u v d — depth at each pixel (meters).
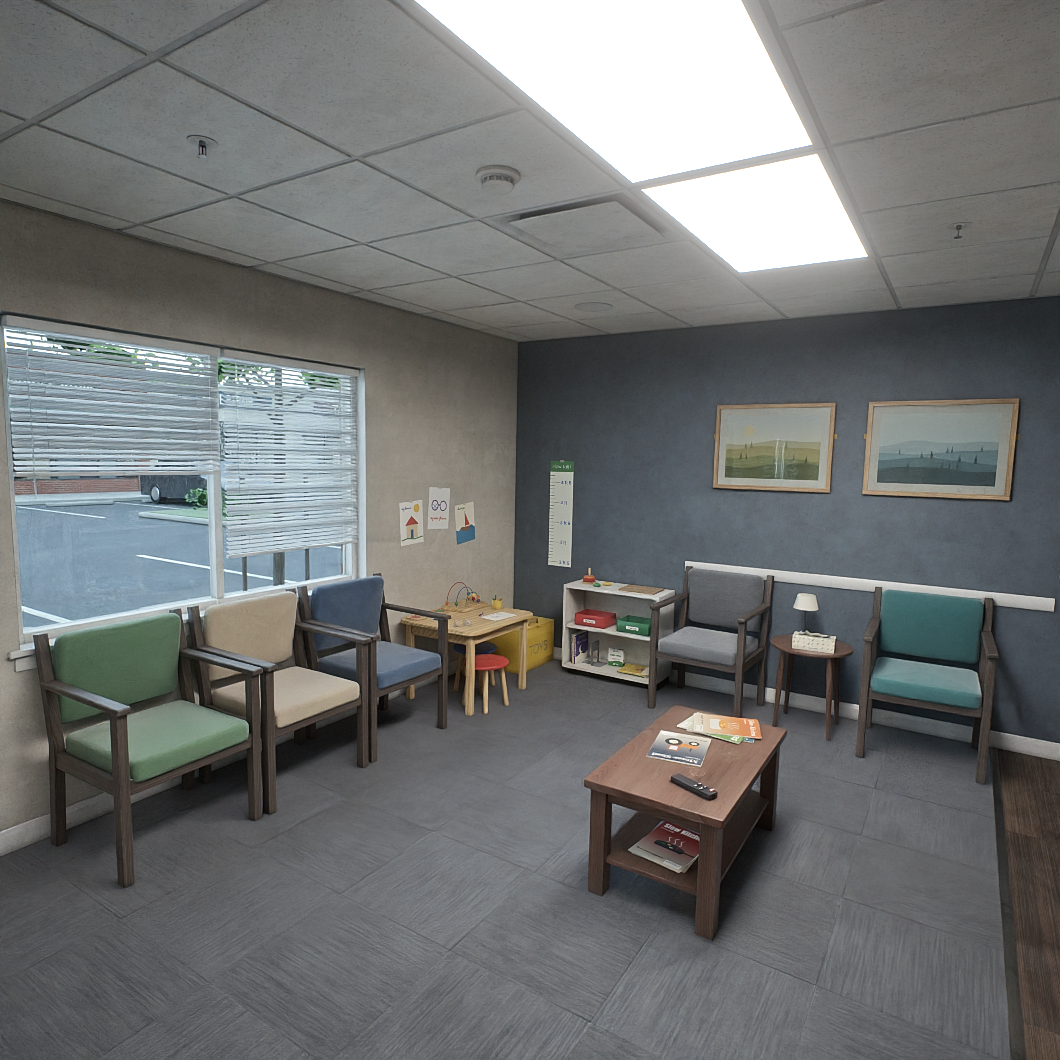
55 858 2.617
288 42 1.488
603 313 4.203
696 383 4.576
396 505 4.311
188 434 3.169
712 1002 1.988
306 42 1.487
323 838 2.790
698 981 2.067
